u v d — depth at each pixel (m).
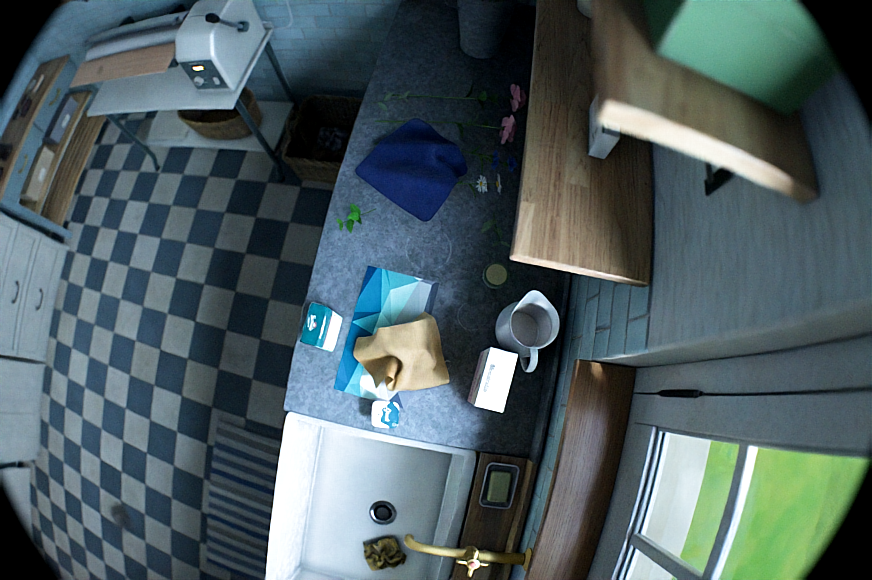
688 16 0.200
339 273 1.100
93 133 2.089
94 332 1.955
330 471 1.295
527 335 1.062
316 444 1.282
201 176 2.137
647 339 0.574
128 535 1.713
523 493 0.951
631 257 0.593
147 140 1.957
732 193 0.390
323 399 1.037
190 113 1.877
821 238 0.236
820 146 0.230
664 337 0.523
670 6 0.212
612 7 0.260
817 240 0.241
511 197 1.143
